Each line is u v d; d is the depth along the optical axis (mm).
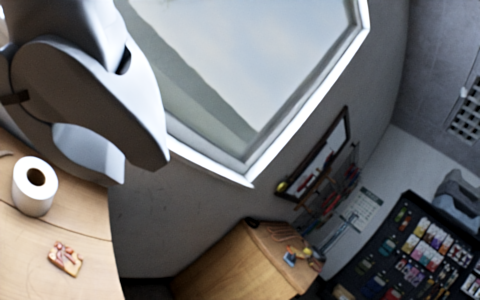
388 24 997
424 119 2041
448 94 1439
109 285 146
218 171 552
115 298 132
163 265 665
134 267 548
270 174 794
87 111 62
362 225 2222
